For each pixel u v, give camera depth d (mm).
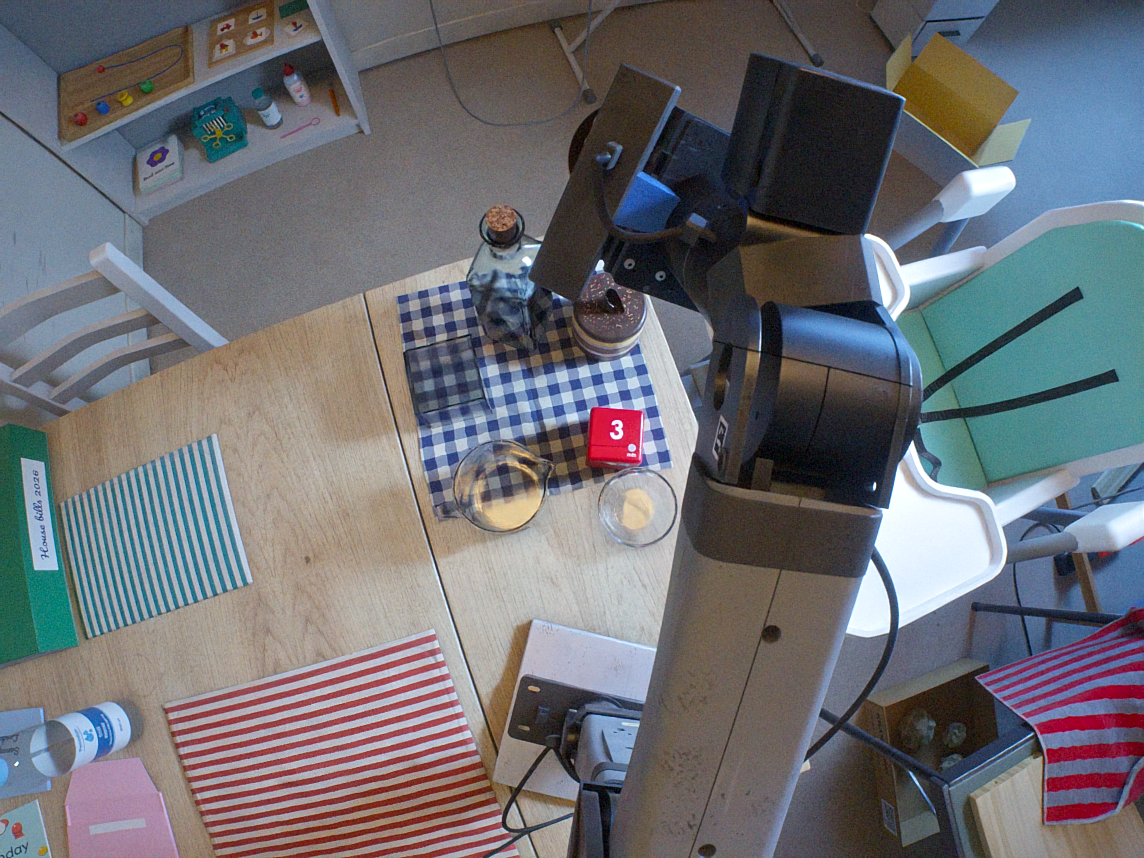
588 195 290
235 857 605
